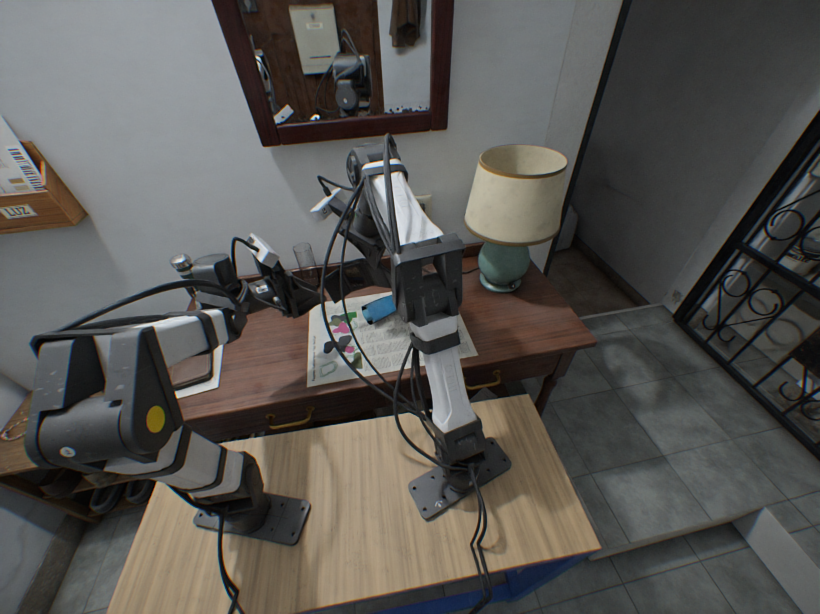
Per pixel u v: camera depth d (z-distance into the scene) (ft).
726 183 4.873
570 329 2.878
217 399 2.480
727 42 4.572
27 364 3.599
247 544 1.872
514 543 1.837
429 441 2.271
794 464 3.947
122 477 3.750
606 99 6.791
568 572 3.755
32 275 2.966
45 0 1.920
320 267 3.415
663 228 6.002
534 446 2.223
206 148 2.578
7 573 3.359
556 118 2.964
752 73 4.357
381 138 2.783
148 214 2.817
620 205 6.888
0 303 3.080
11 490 3.394
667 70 5.456
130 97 2.284
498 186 2.438
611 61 2.759
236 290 2.006
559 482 2.056
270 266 1.924
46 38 2.021
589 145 7.478
